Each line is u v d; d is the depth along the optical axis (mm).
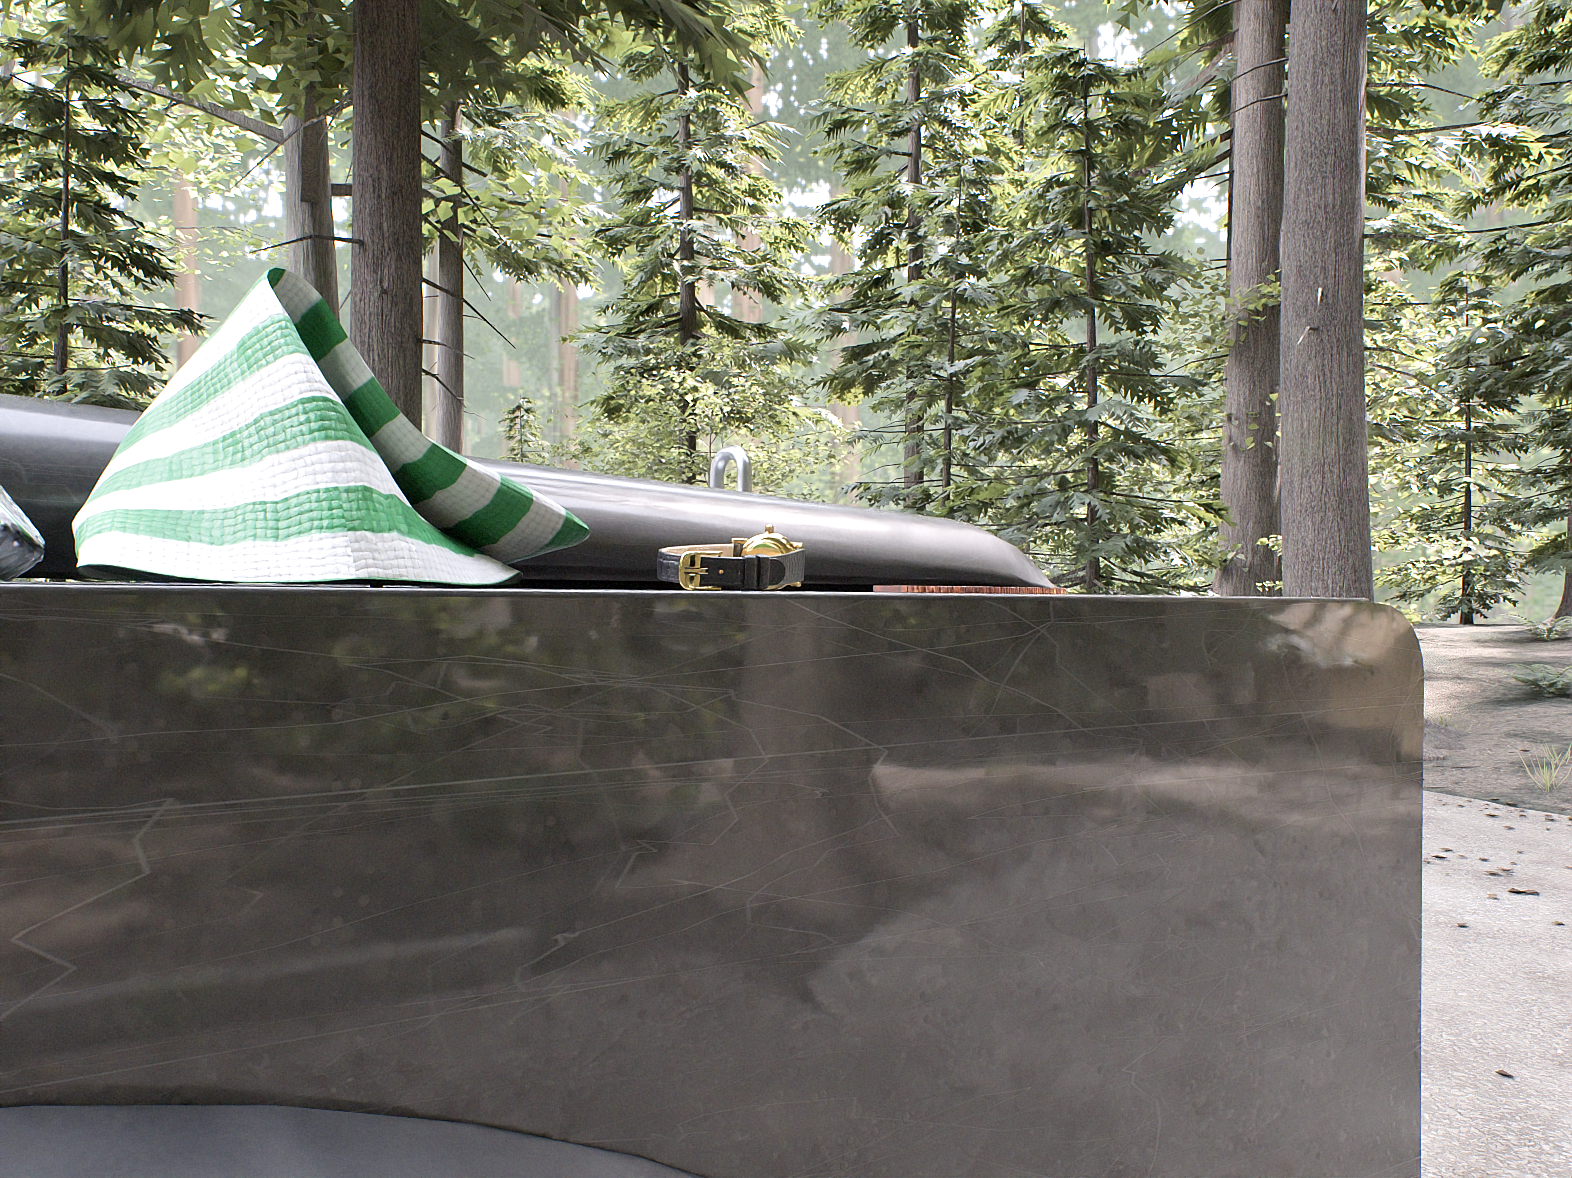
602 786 341
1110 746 440
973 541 686
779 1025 371
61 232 6512
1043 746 424
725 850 361
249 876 296
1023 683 419
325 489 315
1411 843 531
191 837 289
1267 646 483
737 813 363
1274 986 487
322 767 304
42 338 6865
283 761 299
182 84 8410
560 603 335
